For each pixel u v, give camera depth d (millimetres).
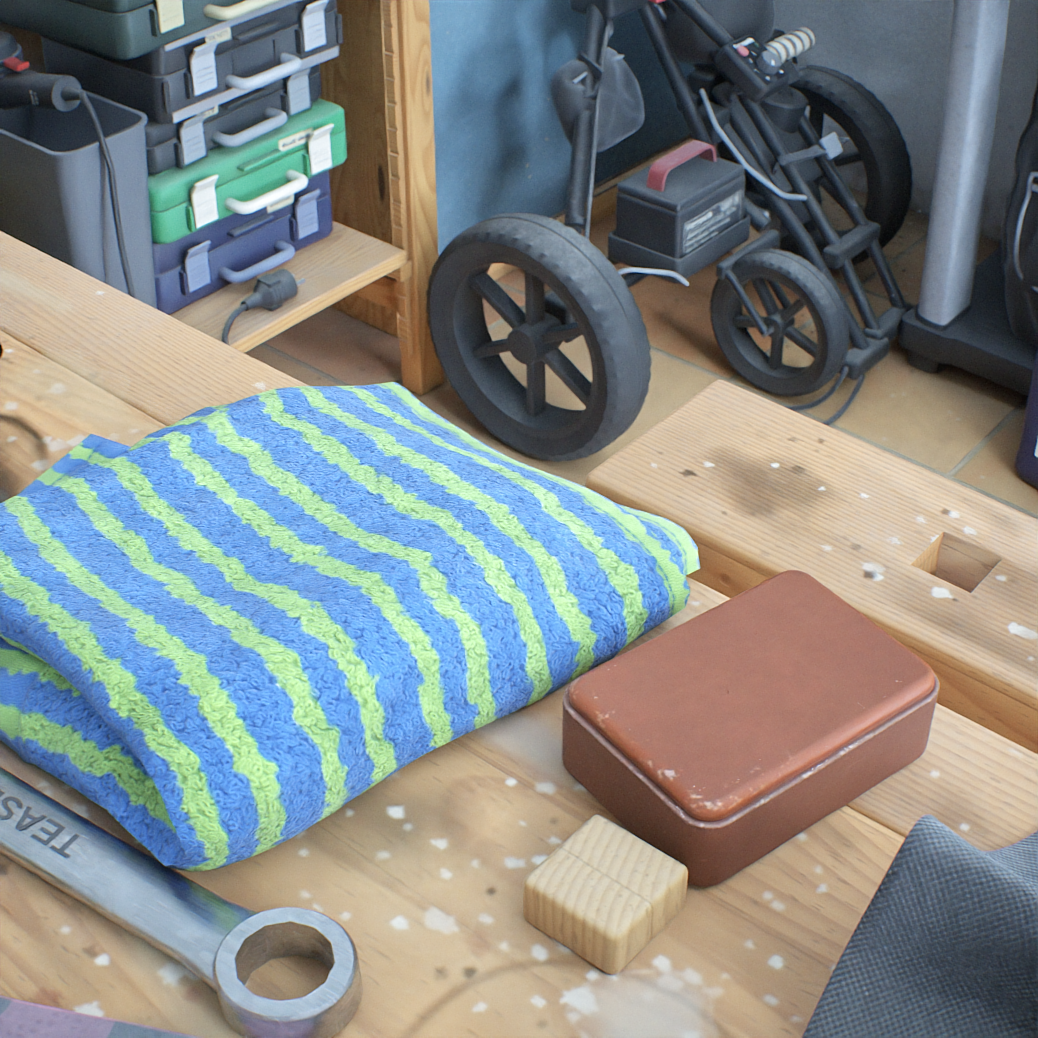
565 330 1856
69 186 1607
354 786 378
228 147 1800
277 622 384
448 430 488
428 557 409
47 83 1606
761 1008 344
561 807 392
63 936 361
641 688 387
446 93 2084
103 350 561
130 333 570
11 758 406
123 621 385
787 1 2468
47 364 555
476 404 1993
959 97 1887
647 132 2509
